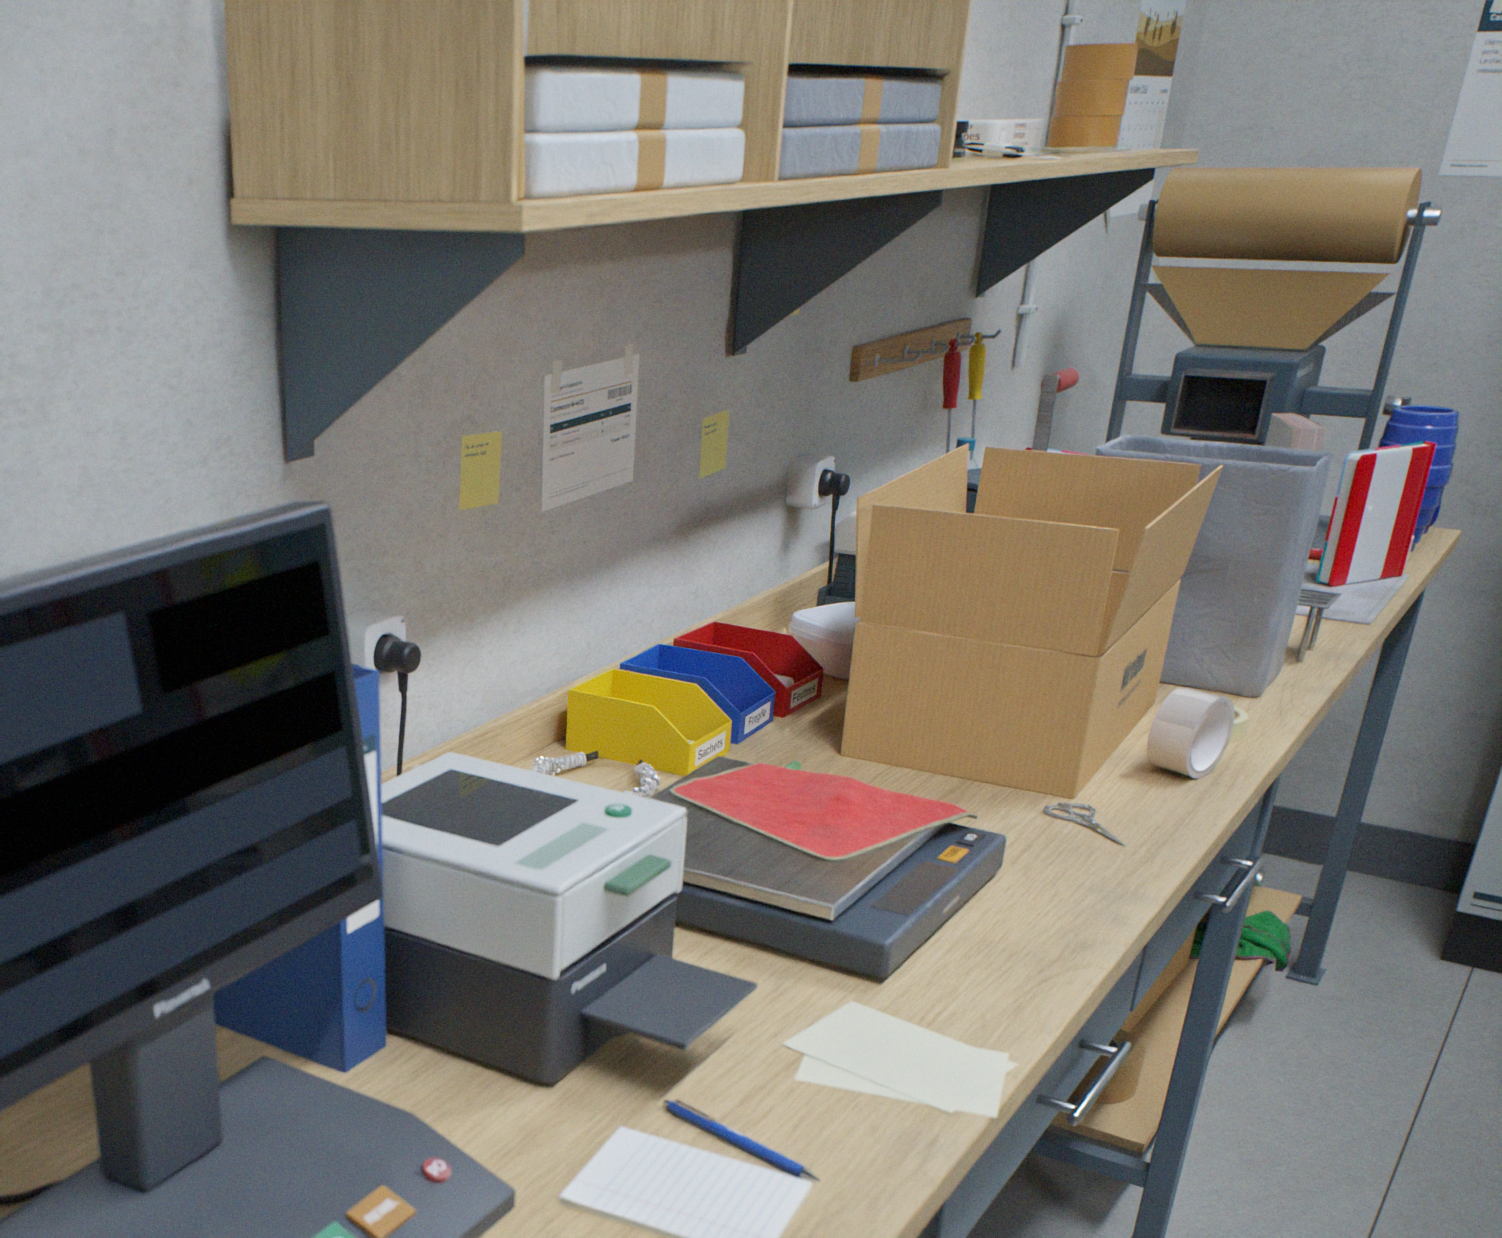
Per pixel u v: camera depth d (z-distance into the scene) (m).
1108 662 1.784
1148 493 2.027
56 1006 0.968
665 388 2.044
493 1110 1.266
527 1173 1.189
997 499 2.126
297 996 1.316
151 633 0.985
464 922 1.271
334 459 1.579
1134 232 3.401
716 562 2.286
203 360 1.408
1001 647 1.800
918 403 2.717
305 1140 1.150
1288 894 3.301
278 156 1.321
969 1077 1.296
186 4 1.290
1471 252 3.271
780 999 1.418
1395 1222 2.622
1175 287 2.922
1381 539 2.592
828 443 2.476
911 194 1.930
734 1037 1.361
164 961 1.033
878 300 2.480
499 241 1.298
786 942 1.476
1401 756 3.683
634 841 1.284
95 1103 1.087
